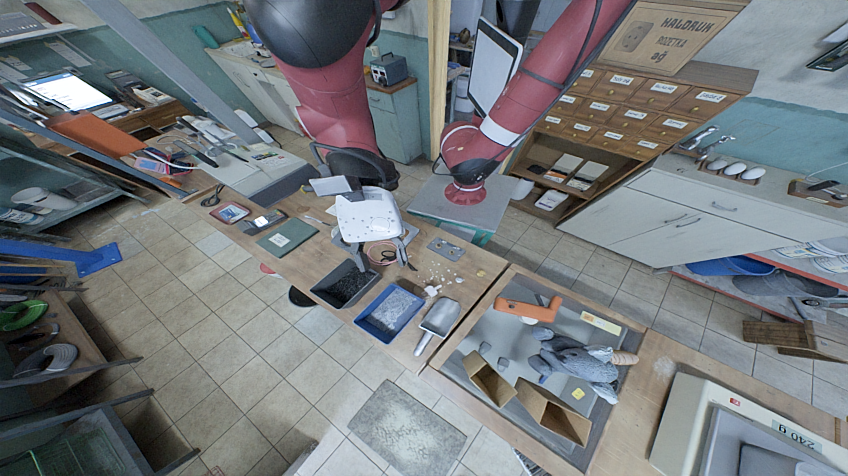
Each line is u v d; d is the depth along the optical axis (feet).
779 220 2.974
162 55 1.959
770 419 1.411
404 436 3.721
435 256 2.378
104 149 2.268
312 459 3.614
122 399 3.755
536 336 1.848
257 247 2.494
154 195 7.019
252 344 4.579
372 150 0.857
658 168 3.216
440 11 3.820
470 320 2.013
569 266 5.359
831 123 2.590
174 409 4.017
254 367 4.351
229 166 2.555
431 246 2.404
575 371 1.443
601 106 3.049
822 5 2.042
